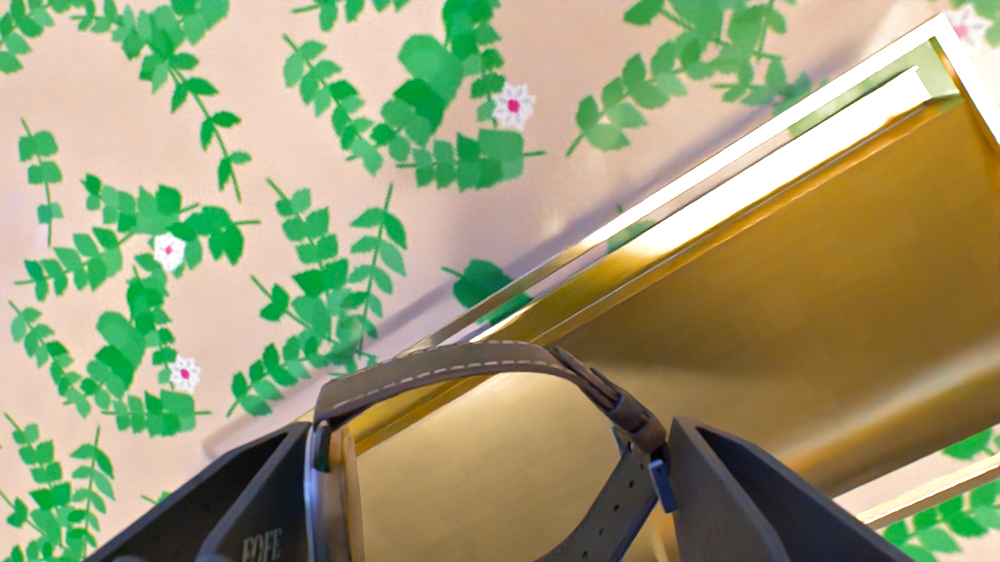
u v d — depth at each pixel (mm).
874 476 200
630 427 111
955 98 166
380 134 221
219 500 103
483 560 222
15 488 281
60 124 248
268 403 246
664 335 187
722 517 93
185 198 241
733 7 191
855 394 190
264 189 234
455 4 209
